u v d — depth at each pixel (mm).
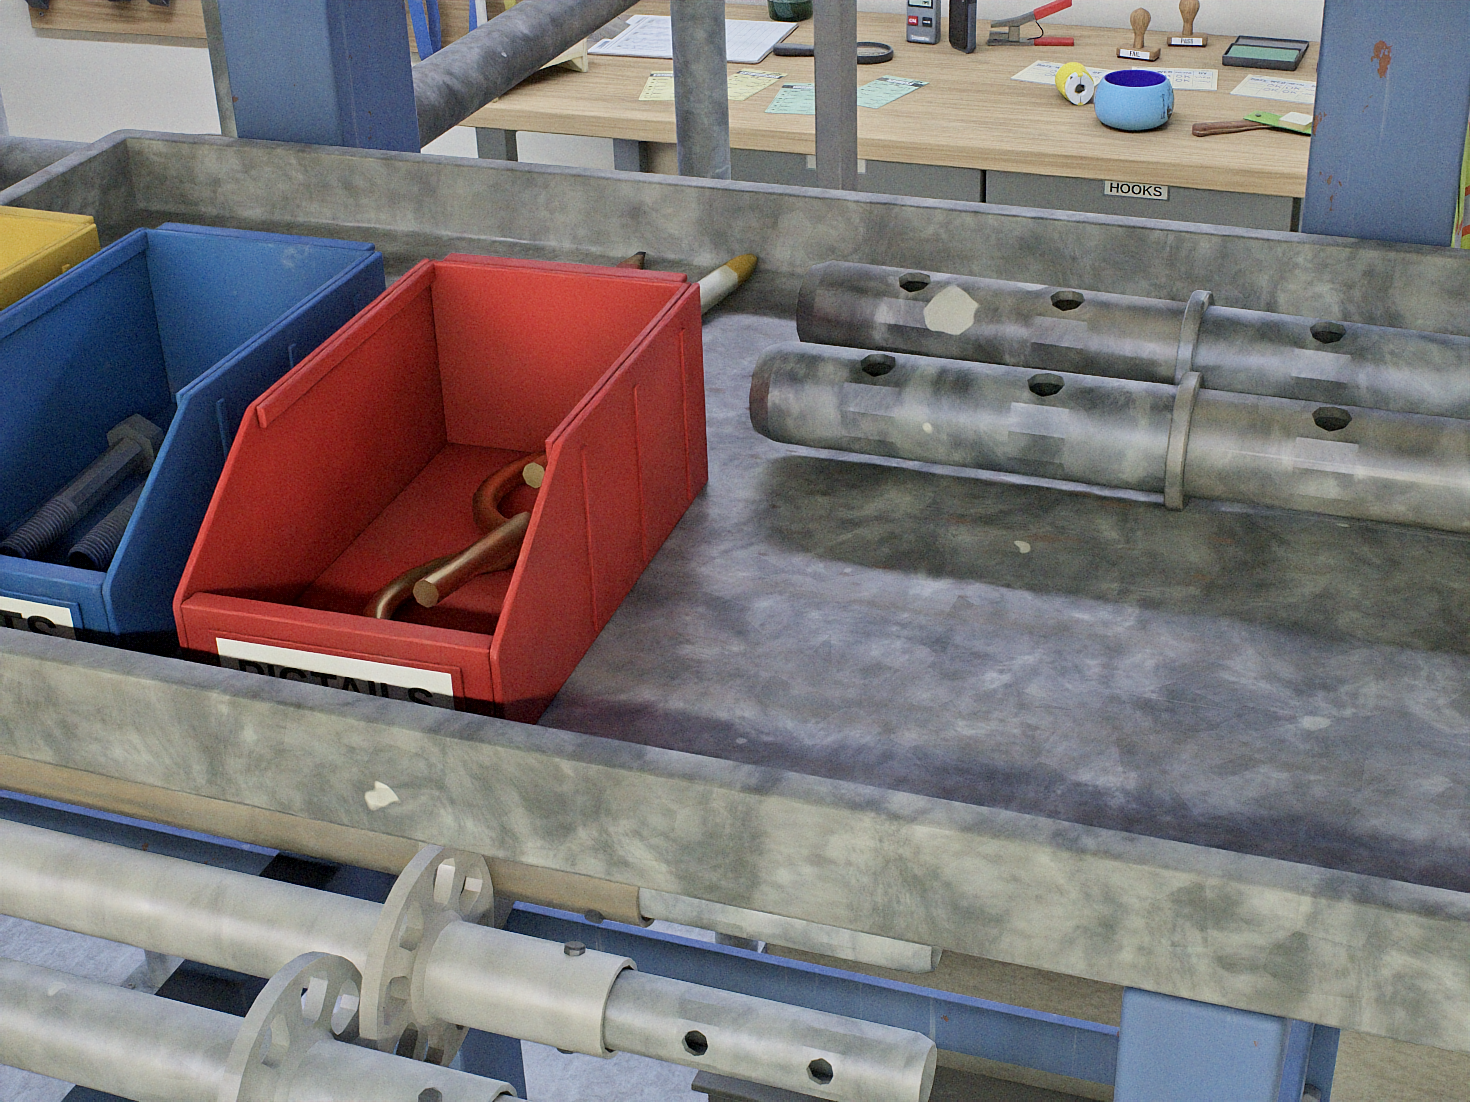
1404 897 474
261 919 1009
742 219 912
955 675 628
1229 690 616
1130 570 679
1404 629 642
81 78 4029
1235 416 687
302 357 701
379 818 569
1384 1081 1547
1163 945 498
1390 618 648
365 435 705
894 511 720
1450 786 570
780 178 2983
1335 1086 1565
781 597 671
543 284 723
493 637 579
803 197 897
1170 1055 513
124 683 578
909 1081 912
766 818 521
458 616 660
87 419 759
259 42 979
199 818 1116
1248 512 711
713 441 772
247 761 576
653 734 606
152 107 4004
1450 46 795
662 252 934
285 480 656
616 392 642
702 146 1855
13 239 795
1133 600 662
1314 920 479
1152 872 488
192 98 3963
